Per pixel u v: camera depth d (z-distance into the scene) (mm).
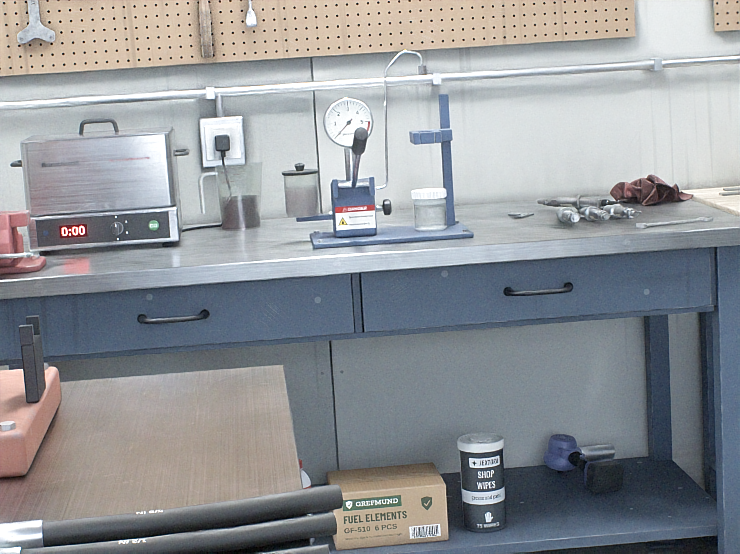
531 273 3215
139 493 1566
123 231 3381
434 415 3925
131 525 1408
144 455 1708
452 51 3785
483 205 3818
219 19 3699
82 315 3146
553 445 3811
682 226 3240
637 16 3812
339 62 3765
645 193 3641
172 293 3155
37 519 1500
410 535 3389
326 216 3304
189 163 3770
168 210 3384
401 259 3140
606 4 3775
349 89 3777
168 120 3749
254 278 3120
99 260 3264
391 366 3895
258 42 3715
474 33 3758
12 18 3656
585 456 3874
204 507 1429
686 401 3979
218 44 3708
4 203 3746
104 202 3369
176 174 3453
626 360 3947
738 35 3842
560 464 3800
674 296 3250
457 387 3919
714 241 3193
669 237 3183
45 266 3223
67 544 1404
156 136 3357
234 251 3275
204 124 3713
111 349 3162
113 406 1947
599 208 3514
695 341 3956
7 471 1647
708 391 3888
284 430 1778
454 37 3755
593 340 3931
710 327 3862
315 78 3766
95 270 3123
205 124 3713
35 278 3081
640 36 3820
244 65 3745
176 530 1420
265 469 1624
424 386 3911
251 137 3774
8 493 1594
